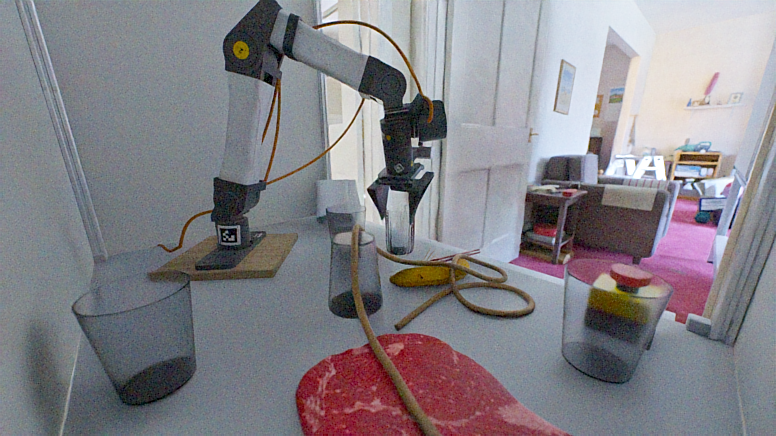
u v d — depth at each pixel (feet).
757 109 5.553
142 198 2.127
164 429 0.802
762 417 0.702
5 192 0.830
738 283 1.070
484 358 1.052
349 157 4.949
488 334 1.183
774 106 2.196
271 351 1.098
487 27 4.980
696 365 1.010
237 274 1.672
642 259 7.632
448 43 4.476
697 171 14.622
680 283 6.341
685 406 0.855
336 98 16.713
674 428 0.790
